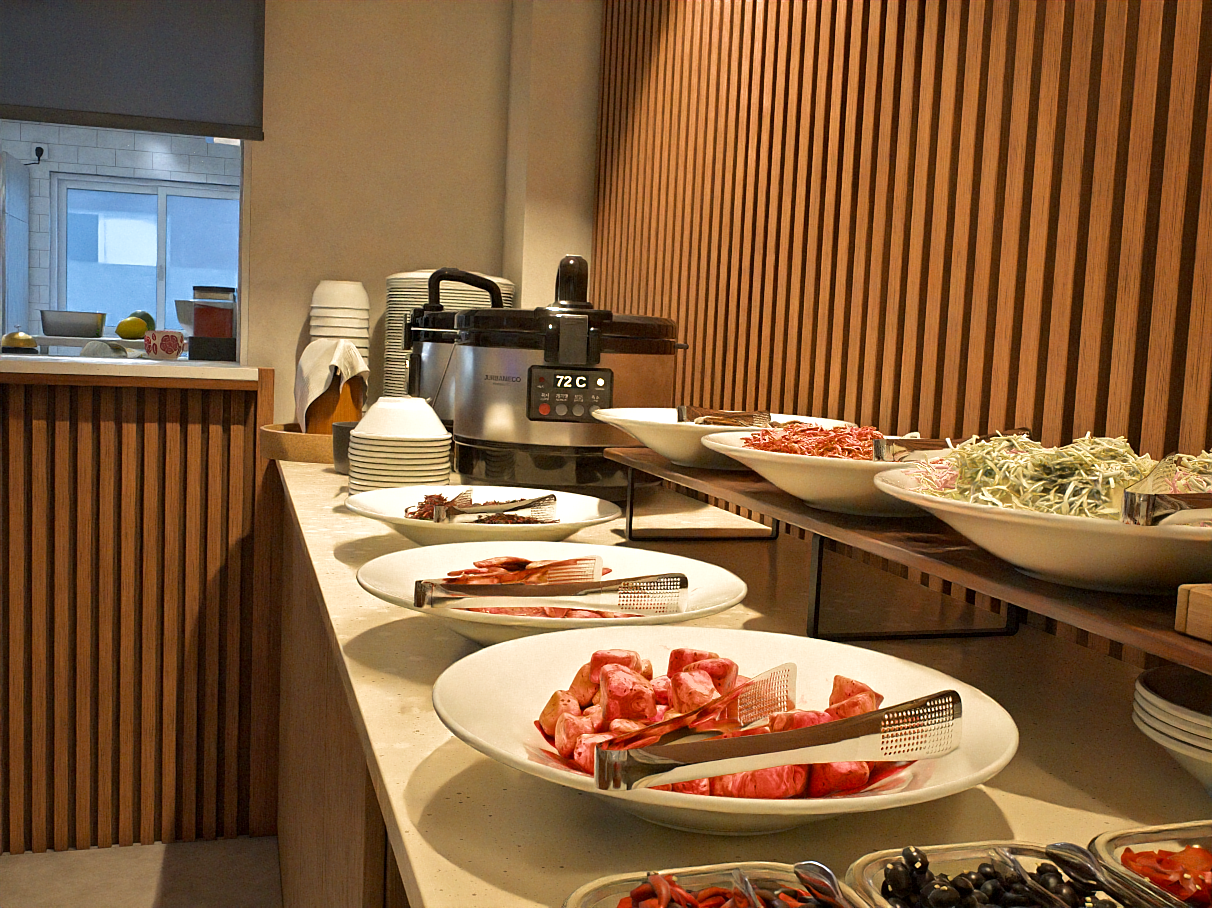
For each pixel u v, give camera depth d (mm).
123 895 2363
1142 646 650
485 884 551
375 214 2662
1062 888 445
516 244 2616
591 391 1716
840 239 1517
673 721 589
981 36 1235
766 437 1098
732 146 1853
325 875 1366
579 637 796
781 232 1681
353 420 2353
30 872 2441
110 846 2574
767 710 682
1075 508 728
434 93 2673
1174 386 982
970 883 427
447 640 987
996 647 1049
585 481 1743
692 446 1353
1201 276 948
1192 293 956
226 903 2351
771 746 554
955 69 1279
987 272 1219
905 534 959
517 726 658
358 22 2610
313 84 2596
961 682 718
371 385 2697
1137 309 1016
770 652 800
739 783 594
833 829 633
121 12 2412
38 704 2502
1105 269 1054
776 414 1581
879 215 1426
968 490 806
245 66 2488
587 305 1727
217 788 2643
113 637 2548
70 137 6800
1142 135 1012
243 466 2591
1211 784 686
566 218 2575
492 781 679
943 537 952
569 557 1123
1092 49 1076
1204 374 943
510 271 2669
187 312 3026
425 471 1642
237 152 7070
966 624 1134
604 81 2506
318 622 1536
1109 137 1050
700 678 663
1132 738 810
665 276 2132
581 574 1009
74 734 2544
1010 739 615
